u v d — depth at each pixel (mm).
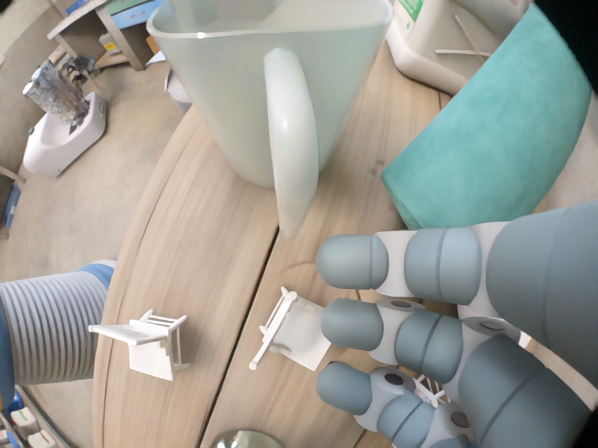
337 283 89
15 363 250
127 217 1024
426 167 104
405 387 78
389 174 130
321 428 165
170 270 192
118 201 1042
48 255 1040
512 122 58
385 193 192
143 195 205
